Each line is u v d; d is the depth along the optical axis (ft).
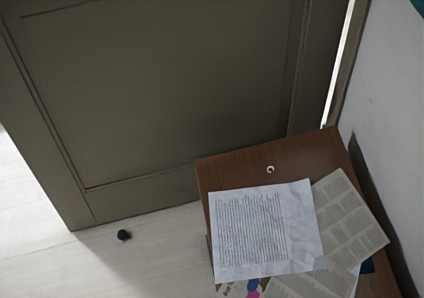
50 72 3.546
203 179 3.886
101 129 4.204
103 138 4.307
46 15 3.153
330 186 3.806
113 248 5.349
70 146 4.293
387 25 3.288
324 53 4.174
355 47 3.819
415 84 3.048
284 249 3.535
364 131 4.023
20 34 3.228
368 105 3.849
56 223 5.525
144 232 5.443
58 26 3.248
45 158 4.295
